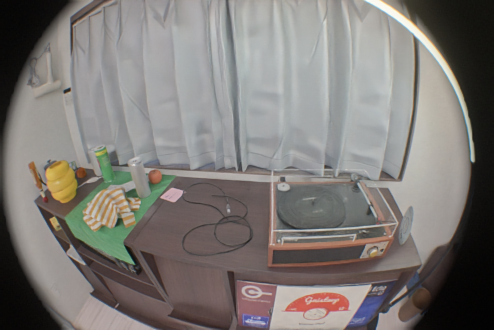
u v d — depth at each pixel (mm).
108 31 746
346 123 702
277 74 695
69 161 1114
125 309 1097
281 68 682
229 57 725
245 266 518
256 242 591
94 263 971
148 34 717
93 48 792
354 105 705
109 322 986
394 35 526
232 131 813
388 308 827
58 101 948
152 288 874
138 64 826
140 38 768
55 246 938
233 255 554
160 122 905
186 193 832
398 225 552
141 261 643
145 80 814
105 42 754
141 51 801
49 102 873
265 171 912
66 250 1014
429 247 897
